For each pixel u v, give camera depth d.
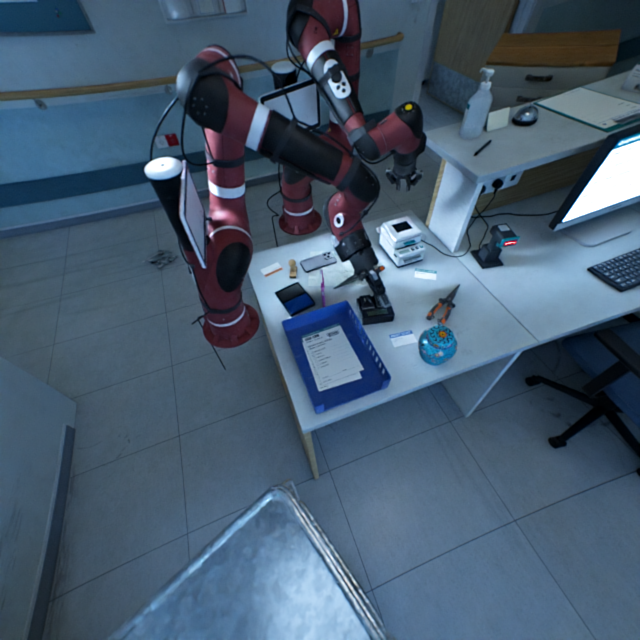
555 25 3.212
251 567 0.794
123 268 2.591
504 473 1.596
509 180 1.490
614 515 1.497
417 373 1.095
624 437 1.599
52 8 2.090
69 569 1.471
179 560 1.456
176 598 0.772
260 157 3.044
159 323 2.243
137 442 1.764
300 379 1.101
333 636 0.723
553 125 1.320
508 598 1.345
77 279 2.537
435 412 1.782
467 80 3.705
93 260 2.661
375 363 1.113
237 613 0.750
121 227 2.910
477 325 1.200
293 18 0.985
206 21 2.318
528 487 1.560
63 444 1.712
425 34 2.830
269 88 2.697
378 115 3.153
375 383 1.076
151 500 1.597
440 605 1.336
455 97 3.911
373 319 1.197
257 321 1.245
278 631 0.731
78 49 2.229
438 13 3.952
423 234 1.516
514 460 1.628
